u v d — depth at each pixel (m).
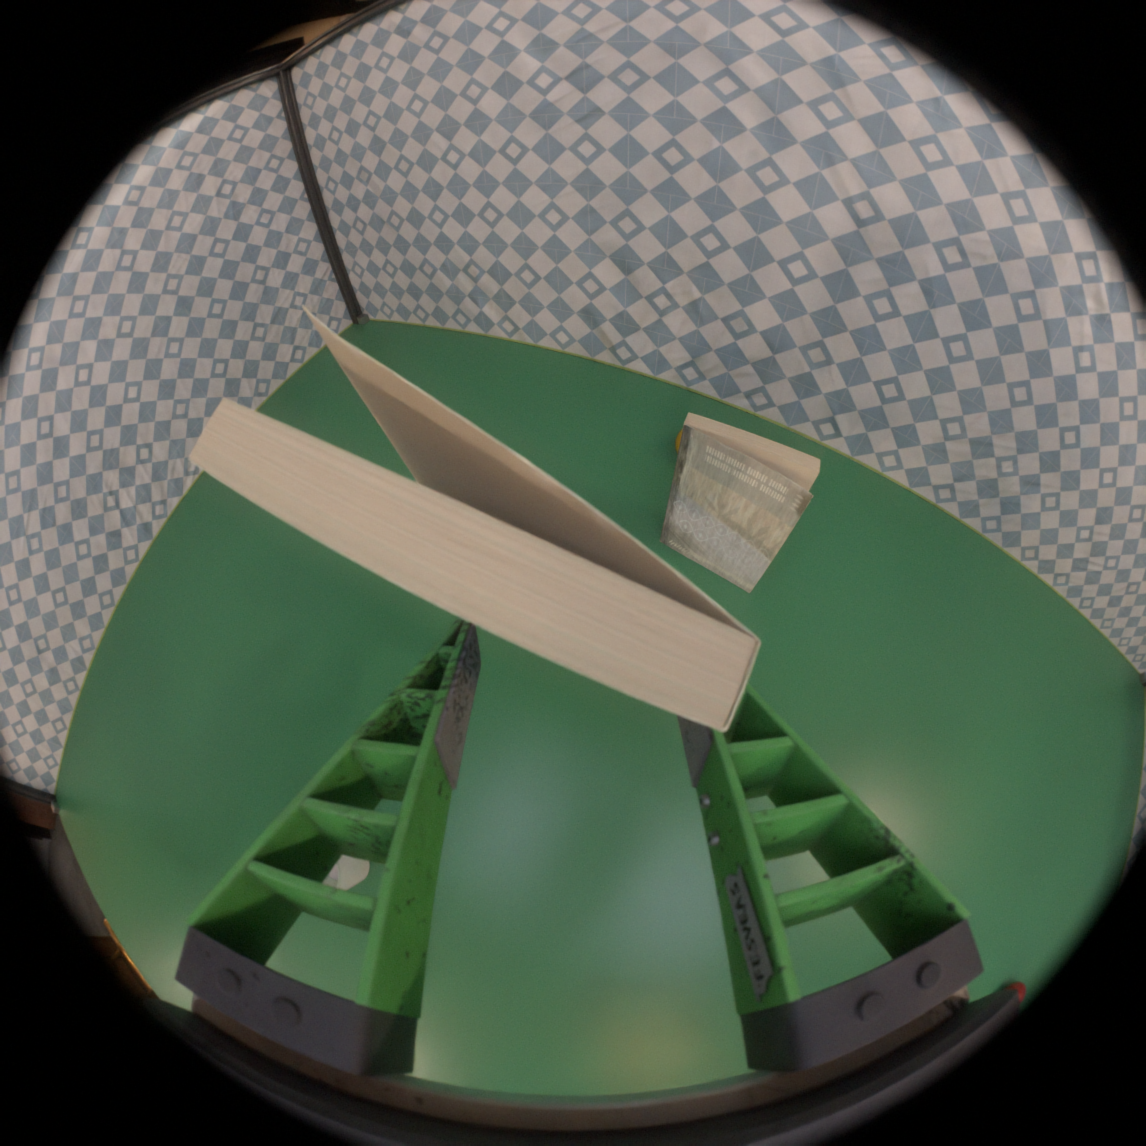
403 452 0.131
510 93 0.259
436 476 0.125
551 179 0.363
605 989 0.250
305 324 0.618
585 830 0.326
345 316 0.694
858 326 0.356
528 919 0.286
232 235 0.366
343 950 0.255
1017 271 0.176
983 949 0.188
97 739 0.320
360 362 0.069
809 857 0.298
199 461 0.057
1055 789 0.264
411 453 0.120
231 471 0.058
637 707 0.375
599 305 0.510
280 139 0.300
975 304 0.242
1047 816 0.250
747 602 0.418
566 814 0.333
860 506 0.471
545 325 0.579
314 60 0.176
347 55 0.183
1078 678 0.328
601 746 0.360
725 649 0.060
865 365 0.389
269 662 0.396
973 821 0.281
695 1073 0.188
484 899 0.295
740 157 0.261
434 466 0.113
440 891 0.296
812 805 0.060
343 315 0.688
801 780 0.072
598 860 0.312
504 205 0.416
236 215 0.346
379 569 0.058
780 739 0.074
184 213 0.255
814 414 0.487
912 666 0.374
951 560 0.432
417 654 0.402
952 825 0.285
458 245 0.498
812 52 0.114
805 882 0.287
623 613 0.059
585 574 0.060
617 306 0.499
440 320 0.655
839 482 0.488
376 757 0.072
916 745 0.334
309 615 0.422
